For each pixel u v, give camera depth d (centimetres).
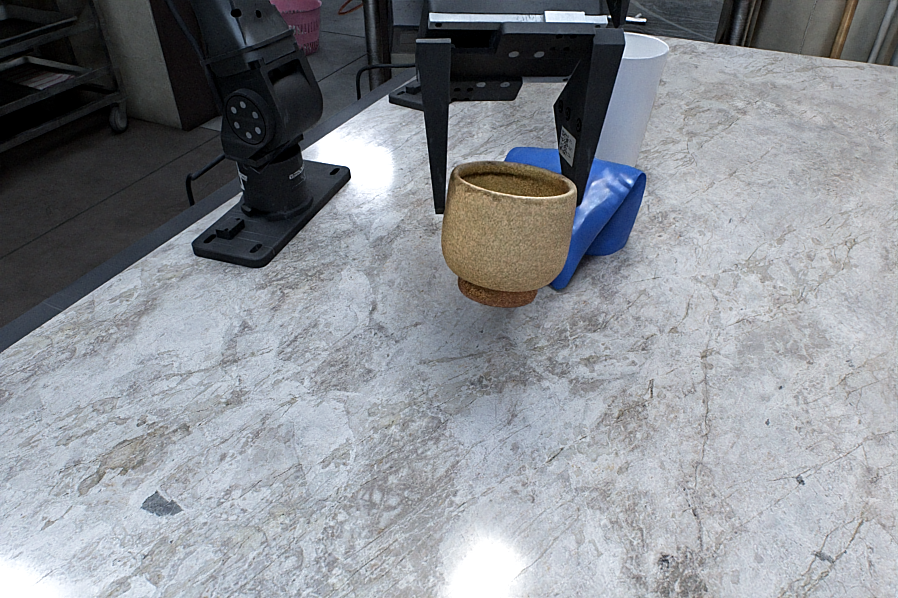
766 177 72.2
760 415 45.4
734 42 126.1
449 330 52.5
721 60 101.9
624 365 49.3
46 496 40.5
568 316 53.8
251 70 54.5
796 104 88.2
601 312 54.2
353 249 61.5
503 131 81.8
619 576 36.3
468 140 79.8
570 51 38.0
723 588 35.8
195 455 42.9
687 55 103.8
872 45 151.9
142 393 47.2
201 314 54.2
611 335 51.9
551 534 38.3
